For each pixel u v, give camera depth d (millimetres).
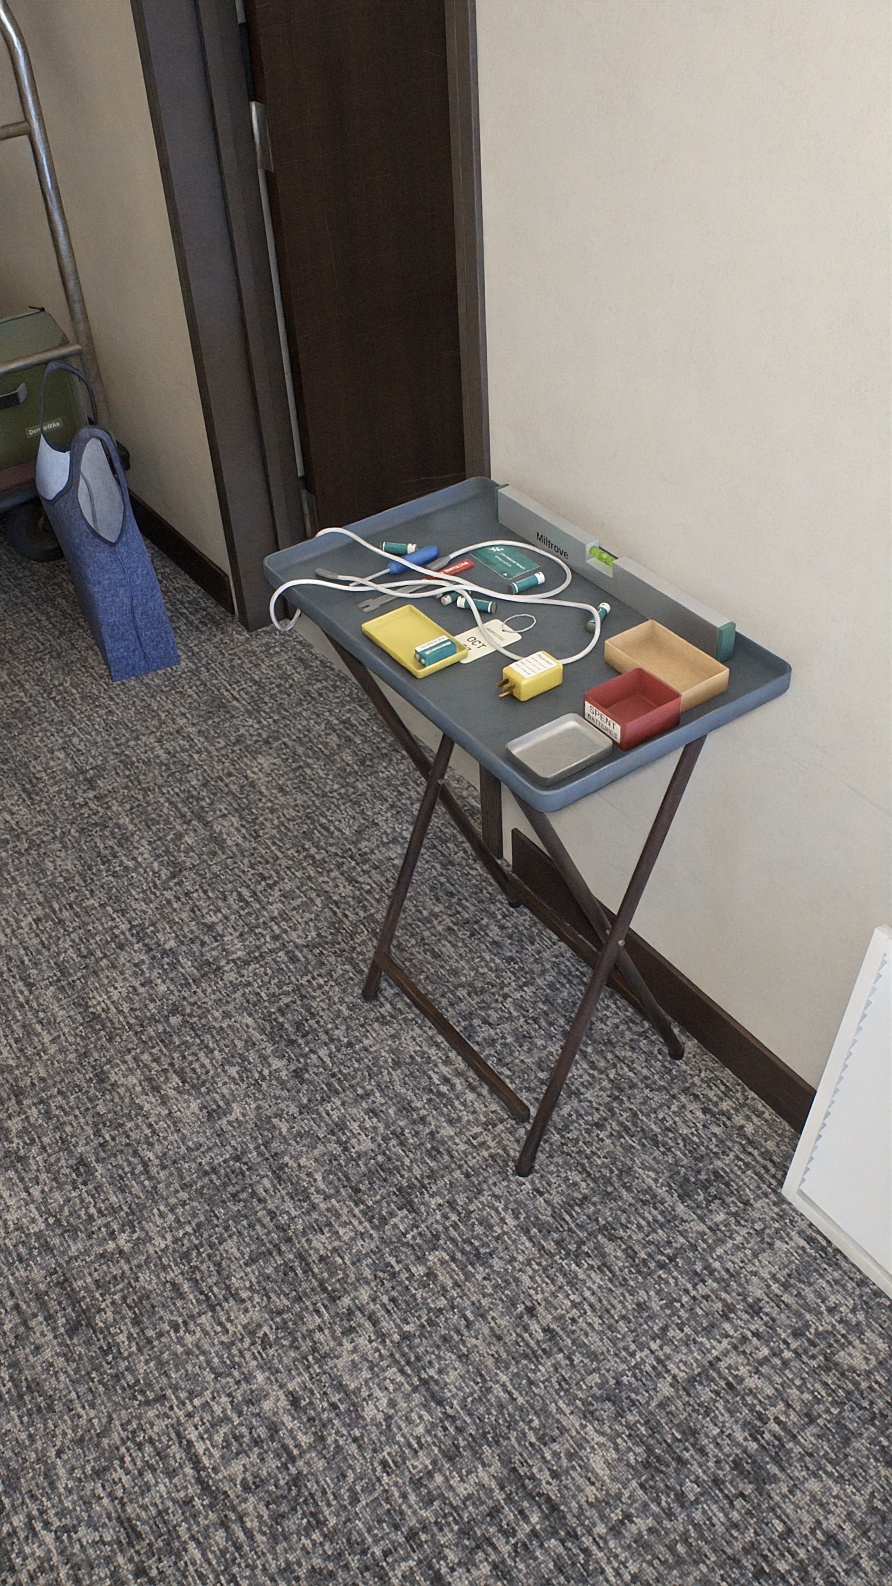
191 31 2366
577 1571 1593
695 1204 1949
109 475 3127
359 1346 1814
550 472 1884
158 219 2632
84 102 2698
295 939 2383
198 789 2706
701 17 1348
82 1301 1884
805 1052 1946
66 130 2834
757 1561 1591
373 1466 1695
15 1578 1618
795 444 1478
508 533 1888
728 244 1440
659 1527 1624
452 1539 1626
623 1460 1685
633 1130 2049
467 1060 2062
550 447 1859
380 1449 1710
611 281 1618
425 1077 2143
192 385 2831
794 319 1407
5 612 3239
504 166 1696
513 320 1811
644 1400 1740
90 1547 1640
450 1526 1637
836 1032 1862
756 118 1342
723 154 1396
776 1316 1816
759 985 1974
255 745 2803
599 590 1767
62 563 3398
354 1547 1625
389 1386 1771
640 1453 1690
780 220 1369
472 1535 1628
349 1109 2104
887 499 1402
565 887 2330
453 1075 2143
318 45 2455
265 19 2379
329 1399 1762
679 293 1531
